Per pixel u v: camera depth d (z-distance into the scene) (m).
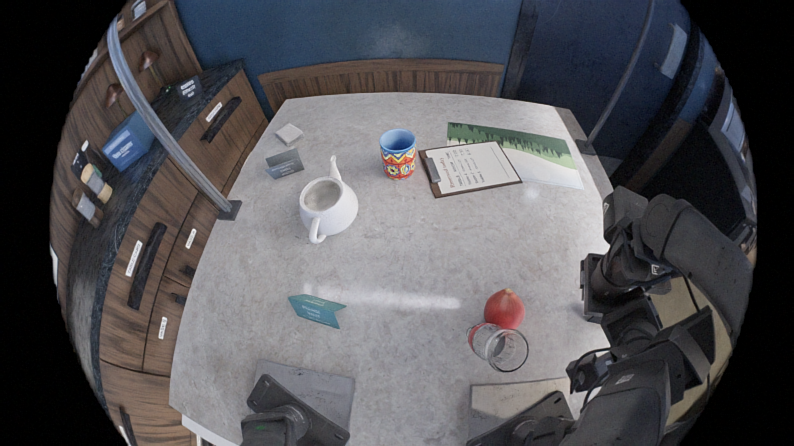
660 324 0.196
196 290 0.446
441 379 0.363
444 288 0.447
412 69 0.796
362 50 0.741
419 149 0.640
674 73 0.562
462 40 0.689
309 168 0.620
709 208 0.632
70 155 0.237
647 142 0.915
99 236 0.303
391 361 0.382
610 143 1.049
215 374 0.353
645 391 0.074
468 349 0.387
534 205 0.537
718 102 0.430
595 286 0.288
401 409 0.338
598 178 0.580
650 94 0.726
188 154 0.562
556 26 0.630
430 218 0.527
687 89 0.532
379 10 0.615
